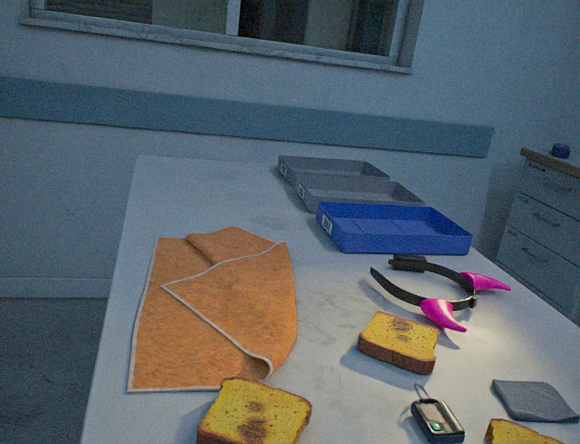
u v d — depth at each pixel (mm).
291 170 1225
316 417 490
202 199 1051
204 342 575
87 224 2212
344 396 525
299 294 720
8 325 2049
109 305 628
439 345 642
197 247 798
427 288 794
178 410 474
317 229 975
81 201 2170
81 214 2190
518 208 2383
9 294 2231
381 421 497
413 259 833
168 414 468
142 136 2129
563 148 2177
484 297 790
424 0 2194
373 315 691
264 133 2227
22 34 1895
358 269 826
